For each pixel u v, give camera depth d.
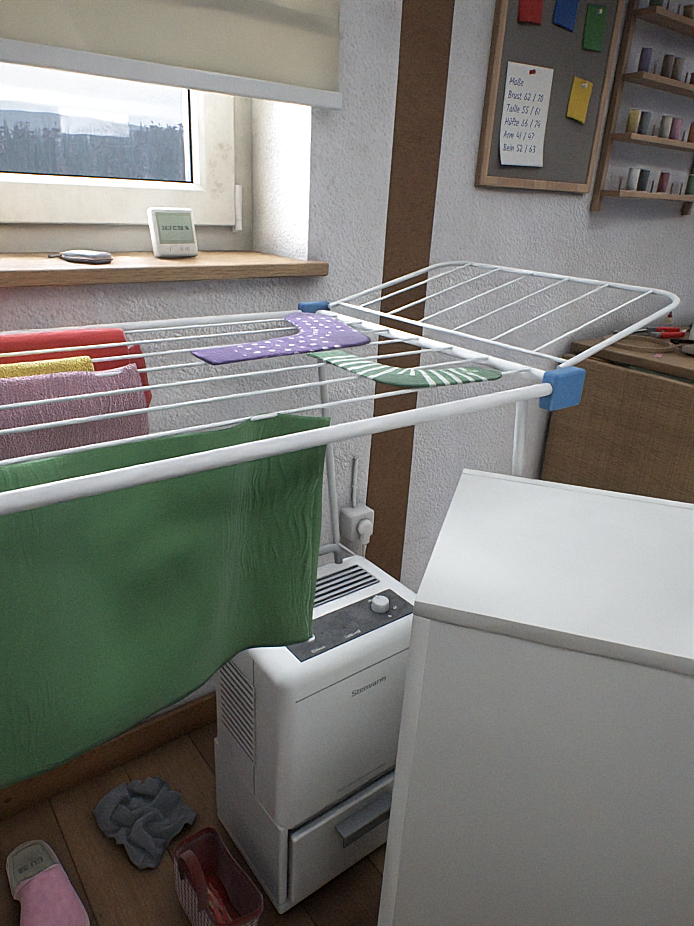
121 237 1.181
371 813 1.050
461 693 0.572
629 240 1.801
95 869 1.120
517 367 0.837
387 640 0.961
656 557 0.659
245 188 1.291
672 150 1.781
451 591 0.572
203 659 0.643
